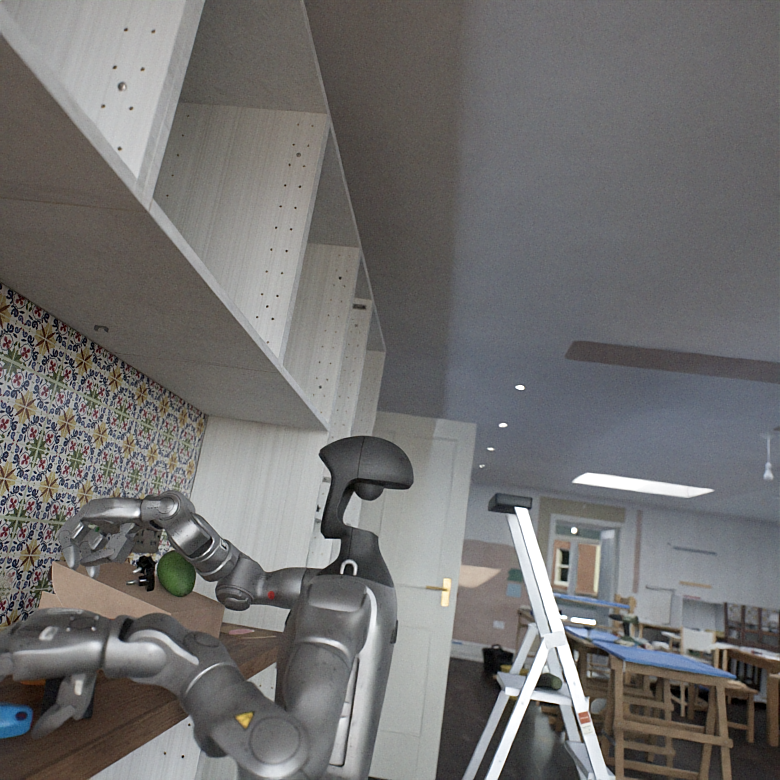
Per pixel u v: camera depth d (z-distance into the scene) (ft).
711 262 7.676
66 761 2.055
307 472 5.885
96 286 3.040
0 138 1.904
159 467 5.215
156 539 5.282
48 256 2.761
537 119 5.725
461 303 9.992
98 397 4.197
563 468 23.214
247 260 4.214
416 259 8.754
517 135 5.974
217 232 4.284
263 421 5.958
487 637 28.380
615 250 7.736
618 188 6.533
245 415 5.793
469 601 28.821
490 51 5.054
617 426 16.064
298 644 2.123
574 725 7.577
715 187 6.285
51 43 2.291
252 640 4.867
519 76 5.263
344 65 5.435
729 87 5.050
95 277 2.924
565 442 18.827
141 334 3.726
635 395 13.311
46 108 1.725
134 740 2.538
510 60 5.113
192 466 5.886
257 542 5.757
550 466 23.212
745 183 6.159
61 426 3.840
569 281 8.714
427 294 9.849
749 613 27.796
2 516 3.423
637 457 19.384
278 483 5.879
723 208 6.598
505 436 19.266
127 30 2.295
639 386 12.692
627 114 5.500
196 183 4.394
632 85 5.177
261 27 3.785
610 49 4.864
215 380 4.600
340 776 2.367
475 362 12.757
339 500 2.767
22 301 3.368
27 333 3.437
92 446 4.200
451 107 5.739
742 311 8.819
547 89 5.357
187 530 3.023
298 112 4.477
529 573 7.960
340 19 4.968
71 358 3.853
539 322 10.269
